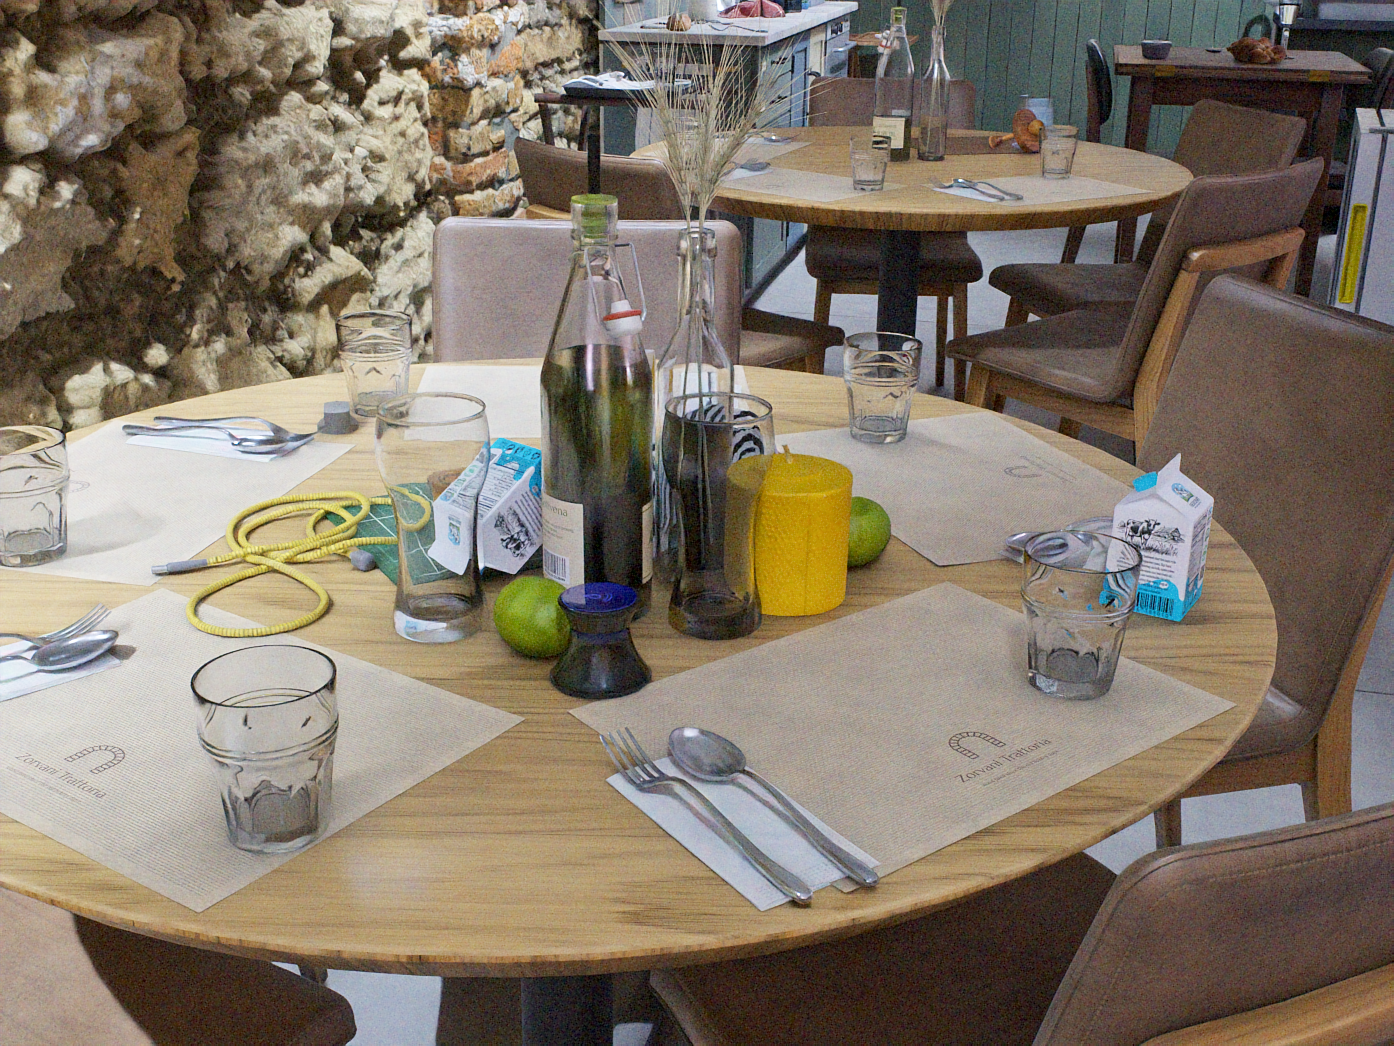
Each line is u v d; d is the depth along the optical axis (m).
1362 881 0.803
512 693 1.102
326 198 3.374
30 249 2.451
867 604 1.251
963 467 1.561
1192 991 0.808
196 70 2.895
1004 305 5.485
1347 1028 0.850
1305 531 1.768
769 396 1.782
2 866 0.897
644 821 0.950
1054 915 1.362
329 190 3.378
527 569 1.305
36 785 0.978
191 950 1.300
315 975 1.969
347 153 3.464
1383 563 1.669
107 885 0.881
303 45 3.195
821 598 1.229
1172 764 1.021
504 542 1.263
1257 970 0.819
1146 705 1.097
